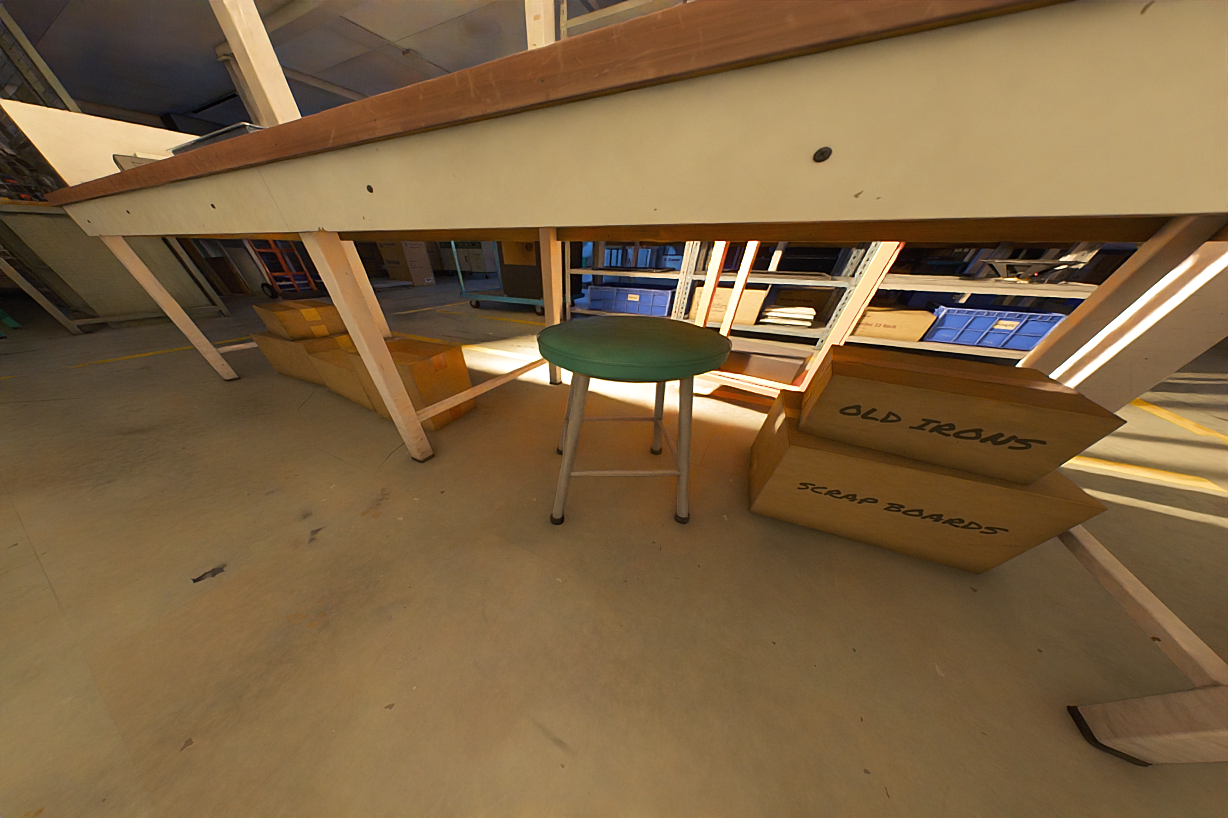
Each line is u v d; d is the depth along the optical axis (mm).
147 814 322
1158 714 336
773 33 167
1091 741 373
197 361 1558
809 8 157
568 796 335
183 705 398
